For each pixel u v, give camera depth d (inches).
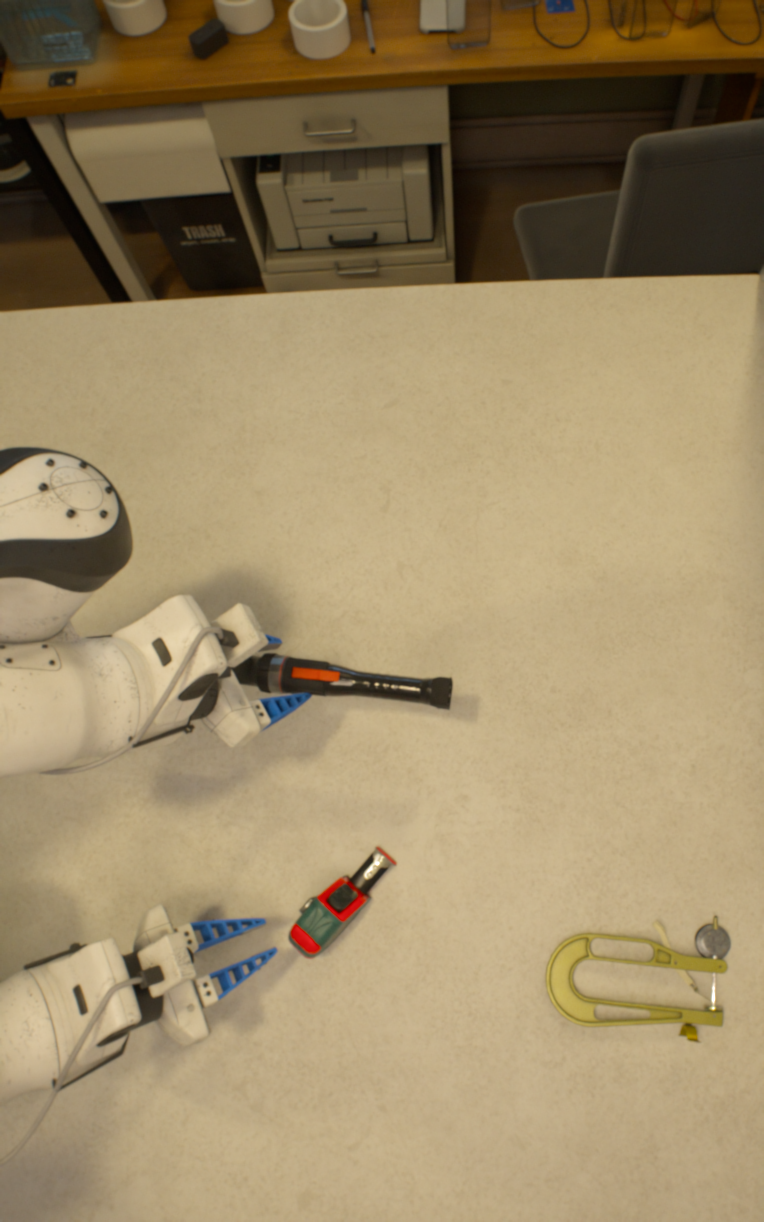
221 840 31.77
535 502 36.02
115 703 20.48
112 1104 28.92
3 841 31.84
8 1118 28.79
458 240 83.33
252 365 38.44
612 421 37.23
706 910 30.74
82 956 21.07
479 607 34.56
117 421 37.63
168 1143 28.52
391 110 54.04
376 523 35.81
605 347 38.48
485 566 35.13
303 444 37.08
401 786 32.33
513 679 33.60
